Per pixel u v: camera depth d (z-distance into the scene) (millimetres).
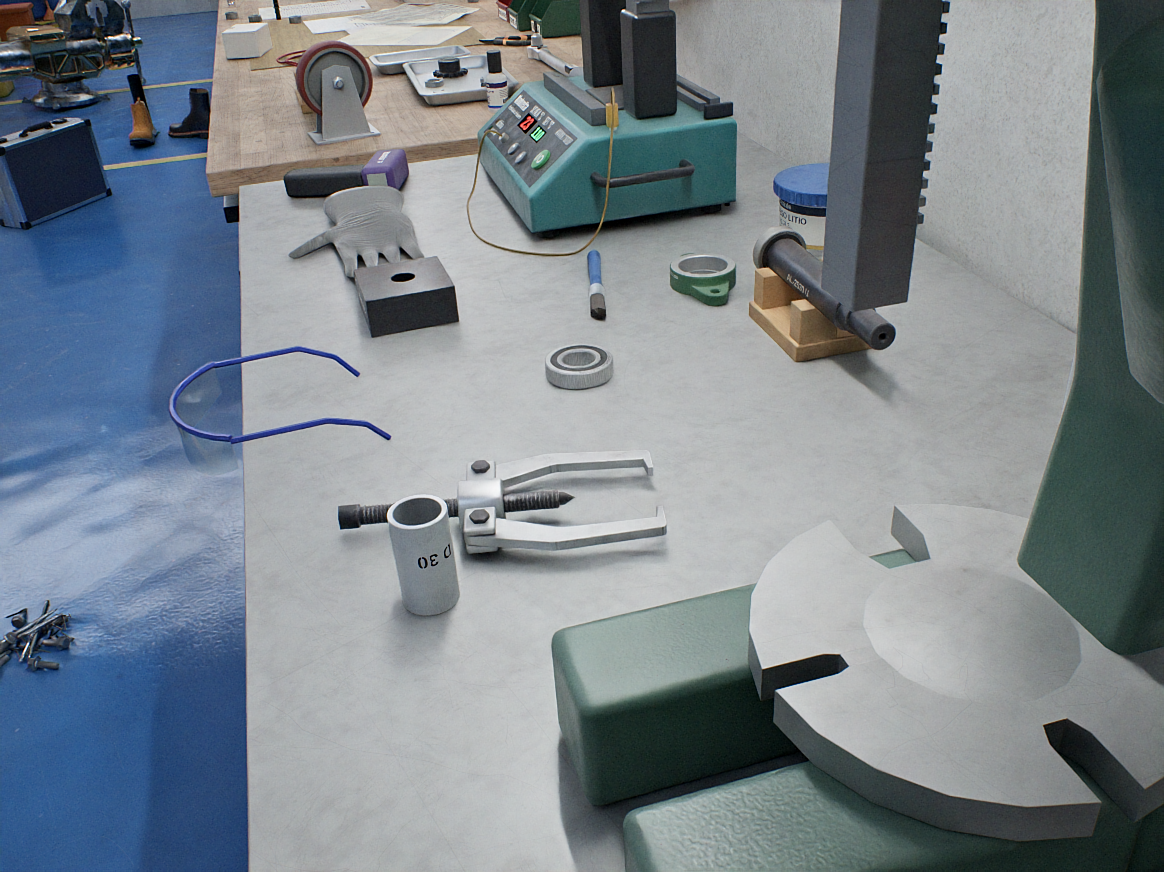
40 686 1948
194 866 1591
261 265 1235
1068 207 972
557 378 930
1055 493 508
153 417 2817
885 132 345
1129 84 284
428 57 2196
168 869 1589
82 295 3595
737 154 1506
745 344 986
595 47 1372
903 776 430
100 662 1995
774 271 1016
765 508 758
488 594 693
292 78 2135
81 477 2575
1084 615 497
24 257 3955
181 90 6332
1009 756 436
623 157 1216
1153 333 321
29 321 3427
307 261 1238
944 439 824
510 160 1325
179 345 3202
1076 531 497
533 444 853
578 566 713
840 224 373
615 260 1185
